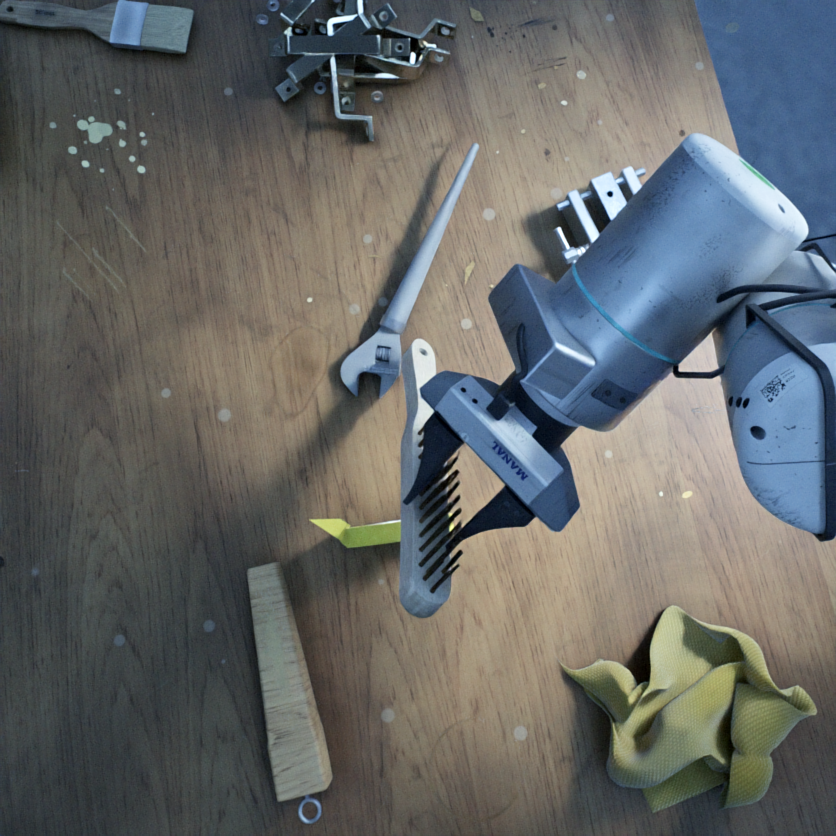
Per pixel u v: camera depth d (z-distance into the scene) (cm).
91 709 86.1
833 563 88.9
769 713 81.7
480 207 96.3
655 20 100.7
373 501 90.1
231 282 94.6
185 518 89.7
